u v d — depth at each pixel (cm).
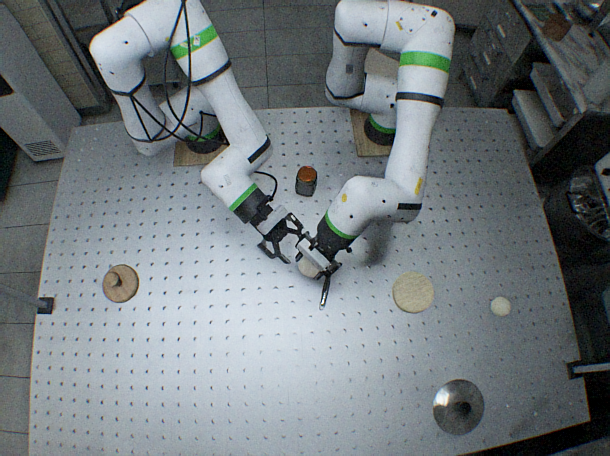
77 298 114.1
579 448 84.0
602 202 140.4
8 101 161.3
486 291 117.2
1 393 161.0
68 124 210.1
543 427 99.5
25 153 219.1
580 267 193.9
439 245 123.3
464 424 99.5
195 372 107.7
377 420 102.0
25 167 214.8
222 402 103.5
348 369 107.8
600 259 180.6
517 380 105.8
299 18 268.2
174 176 132.0
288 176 132.5
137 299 114.6
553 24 138.4
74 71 192.3
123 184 130.6
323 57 251.1
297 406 103.5
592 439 121.5
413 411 102.9
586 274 138.4
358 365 108.3
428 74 78.8
